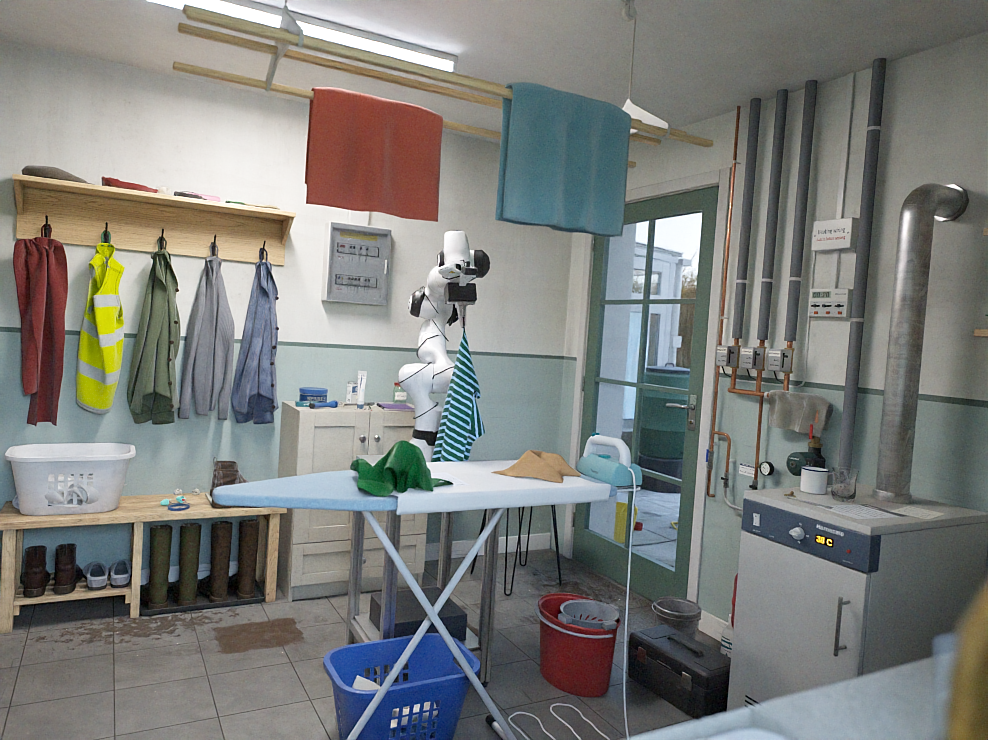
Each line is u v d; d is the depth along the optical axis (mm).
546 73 2965
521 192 1897
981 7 2179
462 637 2688
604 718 2490
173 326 3221
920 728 786
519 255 4220
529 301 4273
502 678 2730
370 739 2127
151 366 3178
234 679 2589
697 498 3358
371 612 2812
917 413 2481
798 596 2157
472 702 2539
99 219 3176
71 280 3158
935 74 2472
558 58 2797
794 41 2504
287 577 3355
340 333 3744
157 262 3177
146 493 3358
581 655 2614
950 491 2374
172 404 3225
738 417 3181
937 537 2116
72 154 3128
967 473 2330
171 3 2378
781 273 3007
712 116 3374
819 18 2320
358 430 3407
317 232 3653
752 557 2315
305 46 1619
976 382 2316
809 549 2130
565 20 2458
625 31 2514
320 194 2001
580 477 2241
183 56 3047
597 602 2803
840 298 2721
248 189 3481
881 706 830
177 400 3294
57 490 2913
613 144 2014
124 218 3222
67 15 2696
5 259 3039
